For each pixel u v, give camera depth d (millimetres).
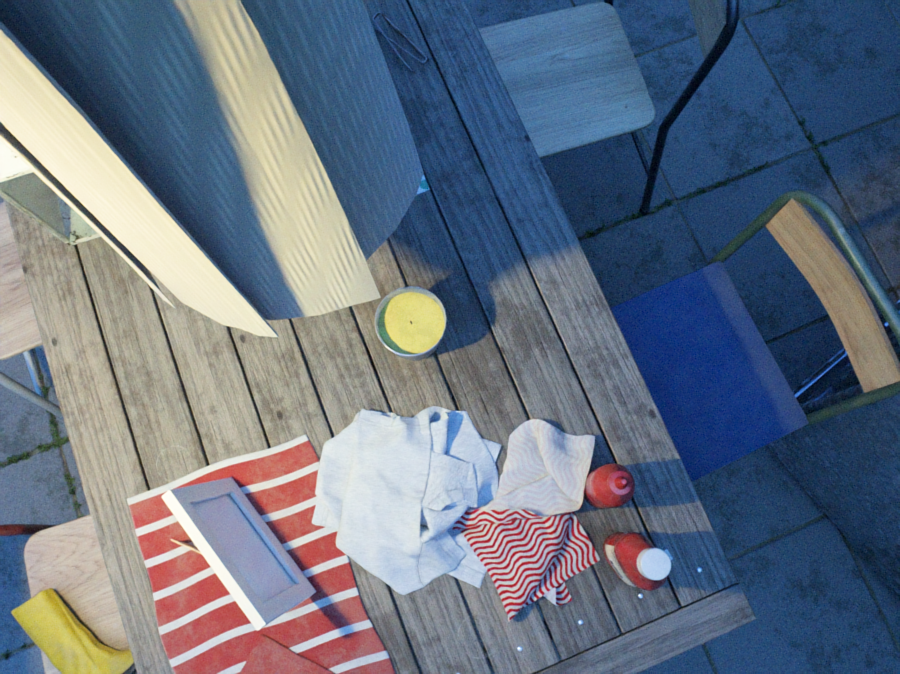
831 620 1855
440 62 1388
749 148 2158
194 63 480
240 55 480
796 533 1906
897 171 2141
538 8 2268
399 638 1153
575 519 1192
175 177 595
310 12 577
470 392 1243
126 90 490
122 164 515
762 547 1898
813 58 2227
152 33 448
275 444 1223
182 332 1268
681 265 2075
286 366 1254
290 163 606
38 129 505
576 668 1143
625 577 1111
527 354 1258
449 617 1161
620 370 1251
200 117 529
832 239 2092
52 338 1266
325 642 1150
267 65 496
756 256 2081
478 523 1176
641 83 1697
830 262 1271
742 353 1503
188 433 1228
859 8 2269
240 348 1261
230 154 578
